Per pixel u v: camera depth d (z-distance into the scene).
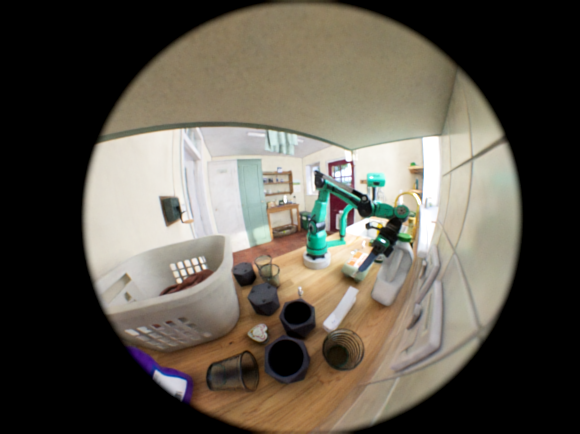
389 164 1.557
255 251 2.372
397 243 0.256
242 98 0.095
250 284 0.412
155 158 0.319
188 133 0.982
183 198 0.703
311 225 0.489
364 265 0.246
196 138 1.098
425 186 0.854
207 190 1.665
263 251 2.371
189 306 0.120
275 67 0.060
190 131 0.895
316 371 0.126
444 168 0.124
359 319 0.239
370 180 0.450
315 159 3.097
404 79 0.053
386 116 0.132
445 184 0.122
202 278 0.252
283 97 0.108
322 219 0.481
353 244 0.702
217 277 0.157
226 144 1.736
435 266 0.092
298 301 0.274
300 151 2.923
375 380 0.057
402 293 0.278
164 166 0.414
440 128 0.106
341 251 0.639
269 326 0.242
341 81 0.079
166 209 0.419
